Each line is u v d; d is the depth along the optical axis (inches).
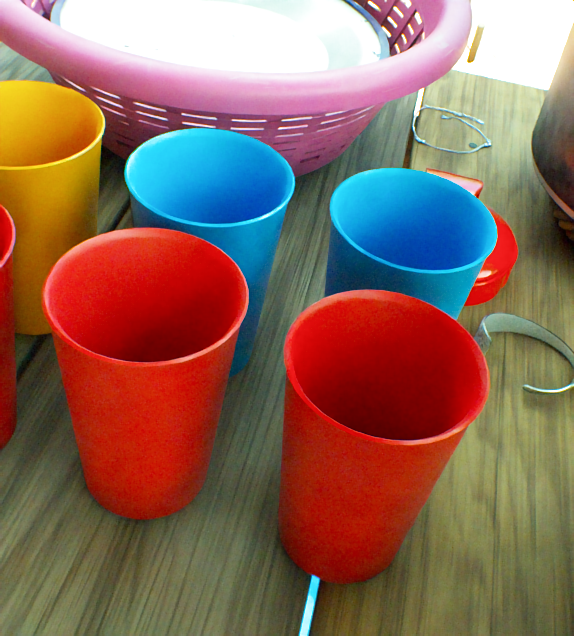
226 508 14.89
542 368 18.67
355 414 14.54
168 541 14.26
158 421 12.30
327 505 12.36
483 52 103.09
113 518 14.43
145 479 13.44
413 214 16.13
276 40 24.03
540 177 21.54
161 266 13.68
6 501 14.39
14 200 14.54
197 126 18.96
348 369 13.83
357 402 14.36
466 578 14.53
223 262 13.09
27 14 17.79
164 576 13.78
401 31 23.93
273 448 16.01
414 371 13.57
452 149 25.13
